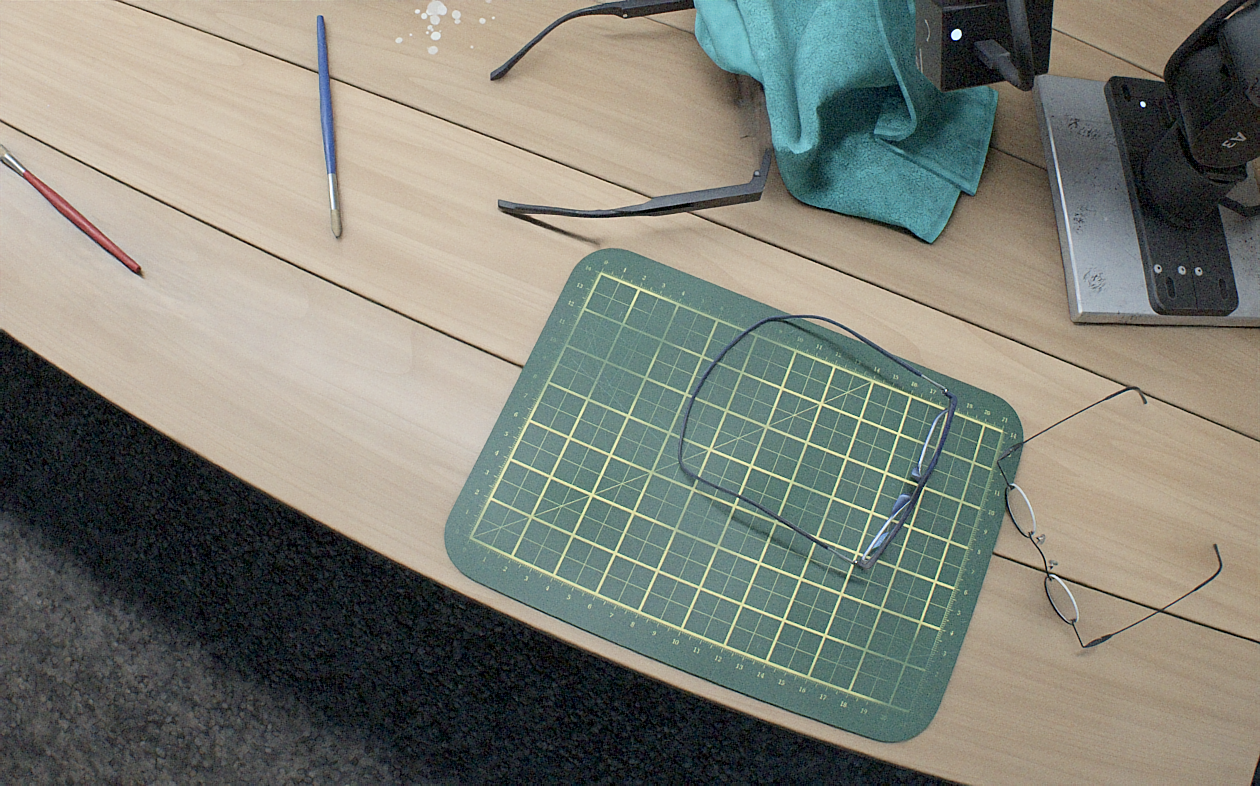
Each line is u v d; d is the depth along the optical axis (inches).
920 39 18.08
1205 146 19.41
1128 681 18.06
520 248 23.97
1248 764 16.50
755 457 21.20
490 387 22.31
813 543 20.20
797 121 23.74
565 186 24.75
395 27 27.37
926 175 24.21
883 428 21.36
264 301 23.48
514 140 25.43
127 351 22.90
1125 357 21.91
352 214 24.56
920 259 23.46
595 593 19.90
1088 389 21.60
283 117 26.06
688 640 19.33
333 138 25.40
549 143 25.35
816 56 23.25
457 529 20.65
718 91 25.98
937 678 18.54
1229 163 19.83
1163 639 18.43
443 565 20.38
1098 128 24.43
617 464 21.25
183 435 21.86
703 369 22.23
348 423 21.97
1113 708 17.80
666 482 21.02
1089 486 20.44
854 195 23.77
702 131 25.39
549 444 21.52
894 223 23.58
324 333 23.04
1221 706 17.38
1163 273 21.86
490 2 27.67
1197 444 20.66
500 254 23.91
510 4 27.61
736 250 23.76
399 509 20.99
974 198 24.22
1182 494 20.10
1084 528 19.97
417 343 22.87
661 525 20.56
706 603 19.70
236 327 23.16
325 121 25.51
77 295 23.67
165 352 22.88
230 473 21.60
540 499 20.93
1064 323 22.45
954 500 20.45
